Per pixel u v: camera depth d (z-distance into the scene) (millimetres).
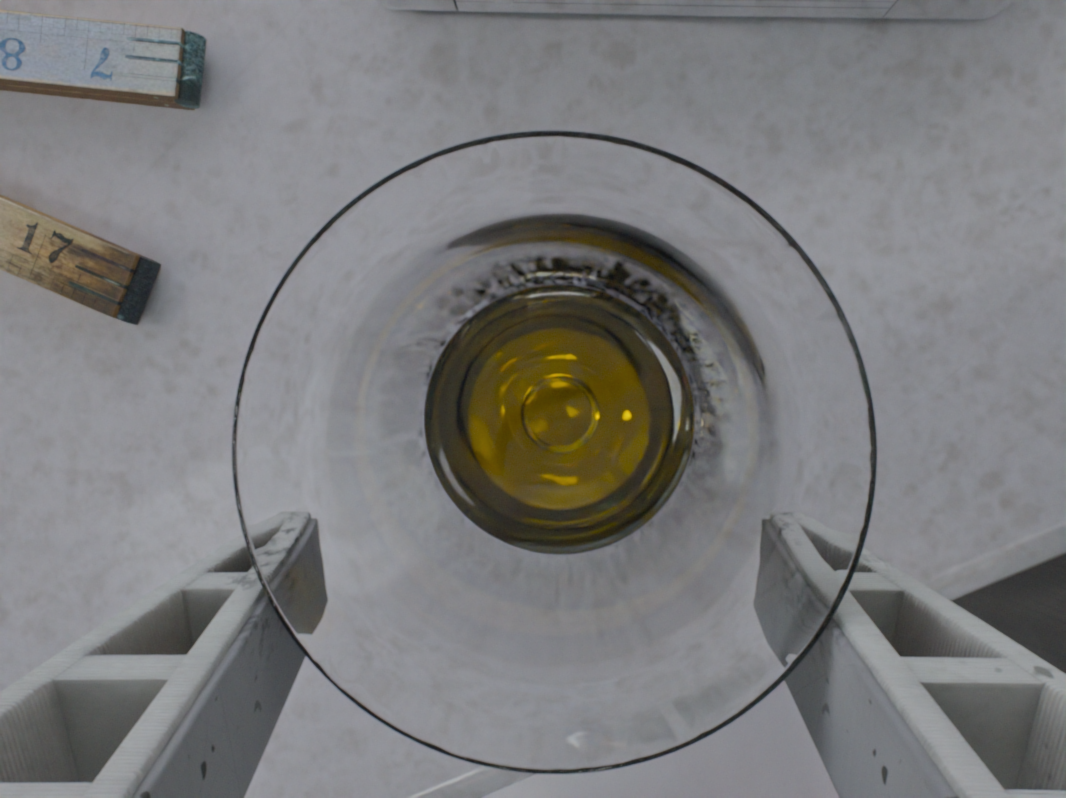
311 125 192
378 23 190
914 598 76
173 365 196
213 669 67
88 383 198
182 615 80
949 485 180
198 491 196
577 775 507
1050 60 177
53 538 200
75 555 200
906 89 180
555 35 186
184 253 195
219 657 69
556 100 187
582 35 186
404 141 190
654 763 505
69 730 67
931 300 180
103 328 198
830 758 73
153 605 76
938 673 65
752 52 182
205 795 63
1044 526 179
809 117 181
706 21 183
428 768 193
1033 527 179
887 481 182
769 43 182
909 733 59
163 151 195
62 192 198
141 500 198
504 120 188
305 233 193
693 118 184
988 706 64
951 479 180
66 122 197
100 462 198
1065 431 178
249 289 194
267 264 194
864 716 65
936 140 179
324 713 195
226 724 68
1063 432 178
